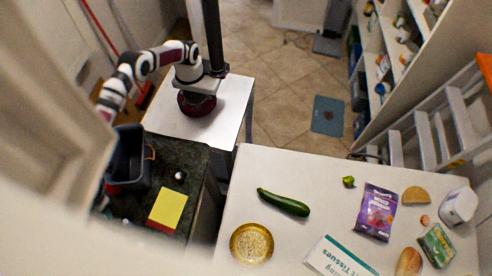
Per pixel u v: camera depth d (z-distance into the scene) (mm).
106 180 690
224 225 825
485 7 711
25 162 184
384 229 777
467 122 901
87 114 272
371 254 769
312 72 2330
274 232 815
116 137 338
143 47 2200
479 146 773
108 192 763
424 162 1077
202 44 2510
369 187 878
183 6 2632
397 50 1377
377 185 899
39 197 211
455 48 924
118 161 776
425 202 838
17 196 100
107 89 482
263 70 2326
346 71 2351
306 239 803
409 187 864
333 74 2323
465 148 842
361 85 2170
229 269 91
